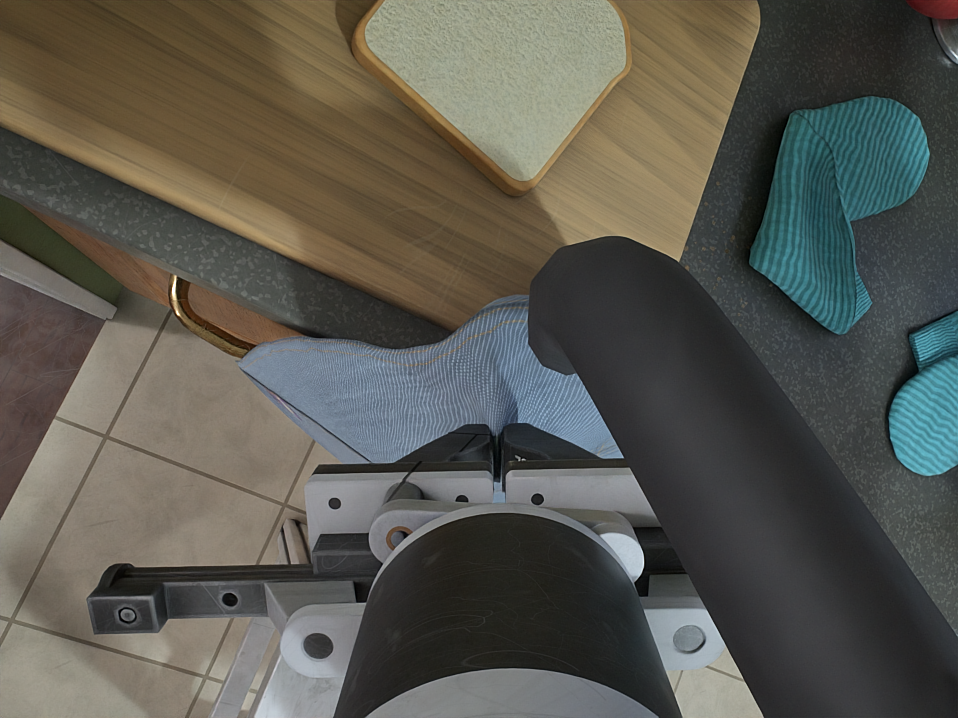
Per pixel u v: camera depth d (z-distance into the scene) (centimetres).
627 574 12.8
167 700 110.6
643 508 15.3
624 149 34.7
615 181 34.5
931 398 43.0
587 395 24.4
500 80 31.1
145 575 15.0
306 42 29.4
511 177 31.2
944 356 44.0
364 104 30.2
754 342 39.4
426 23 30.0
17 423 104.4
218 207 28.1
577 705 7.9
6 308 104.3
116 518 108.7
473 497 15.2
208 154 28.0
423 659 8.9
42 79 26.0
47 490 105.6
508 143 31.2
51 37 26.2
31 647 104.4
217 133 28.1
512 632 9.1
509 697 7.9
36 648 104.6
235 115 28.4
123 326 109.7
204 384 113.6
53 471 105.9
